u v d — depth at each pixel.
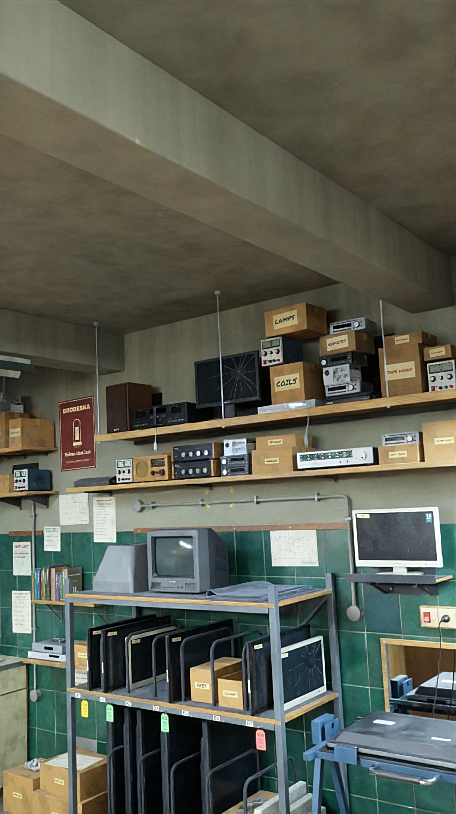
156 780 4.101
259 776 4.030
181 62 1.979
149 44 1.895
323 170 2.670
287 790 3.388
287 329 3.891
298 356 4.080
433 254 3.528
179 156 2.015
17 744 5.188
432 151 2.564
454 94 2.204
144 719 4.081
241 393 4.115
